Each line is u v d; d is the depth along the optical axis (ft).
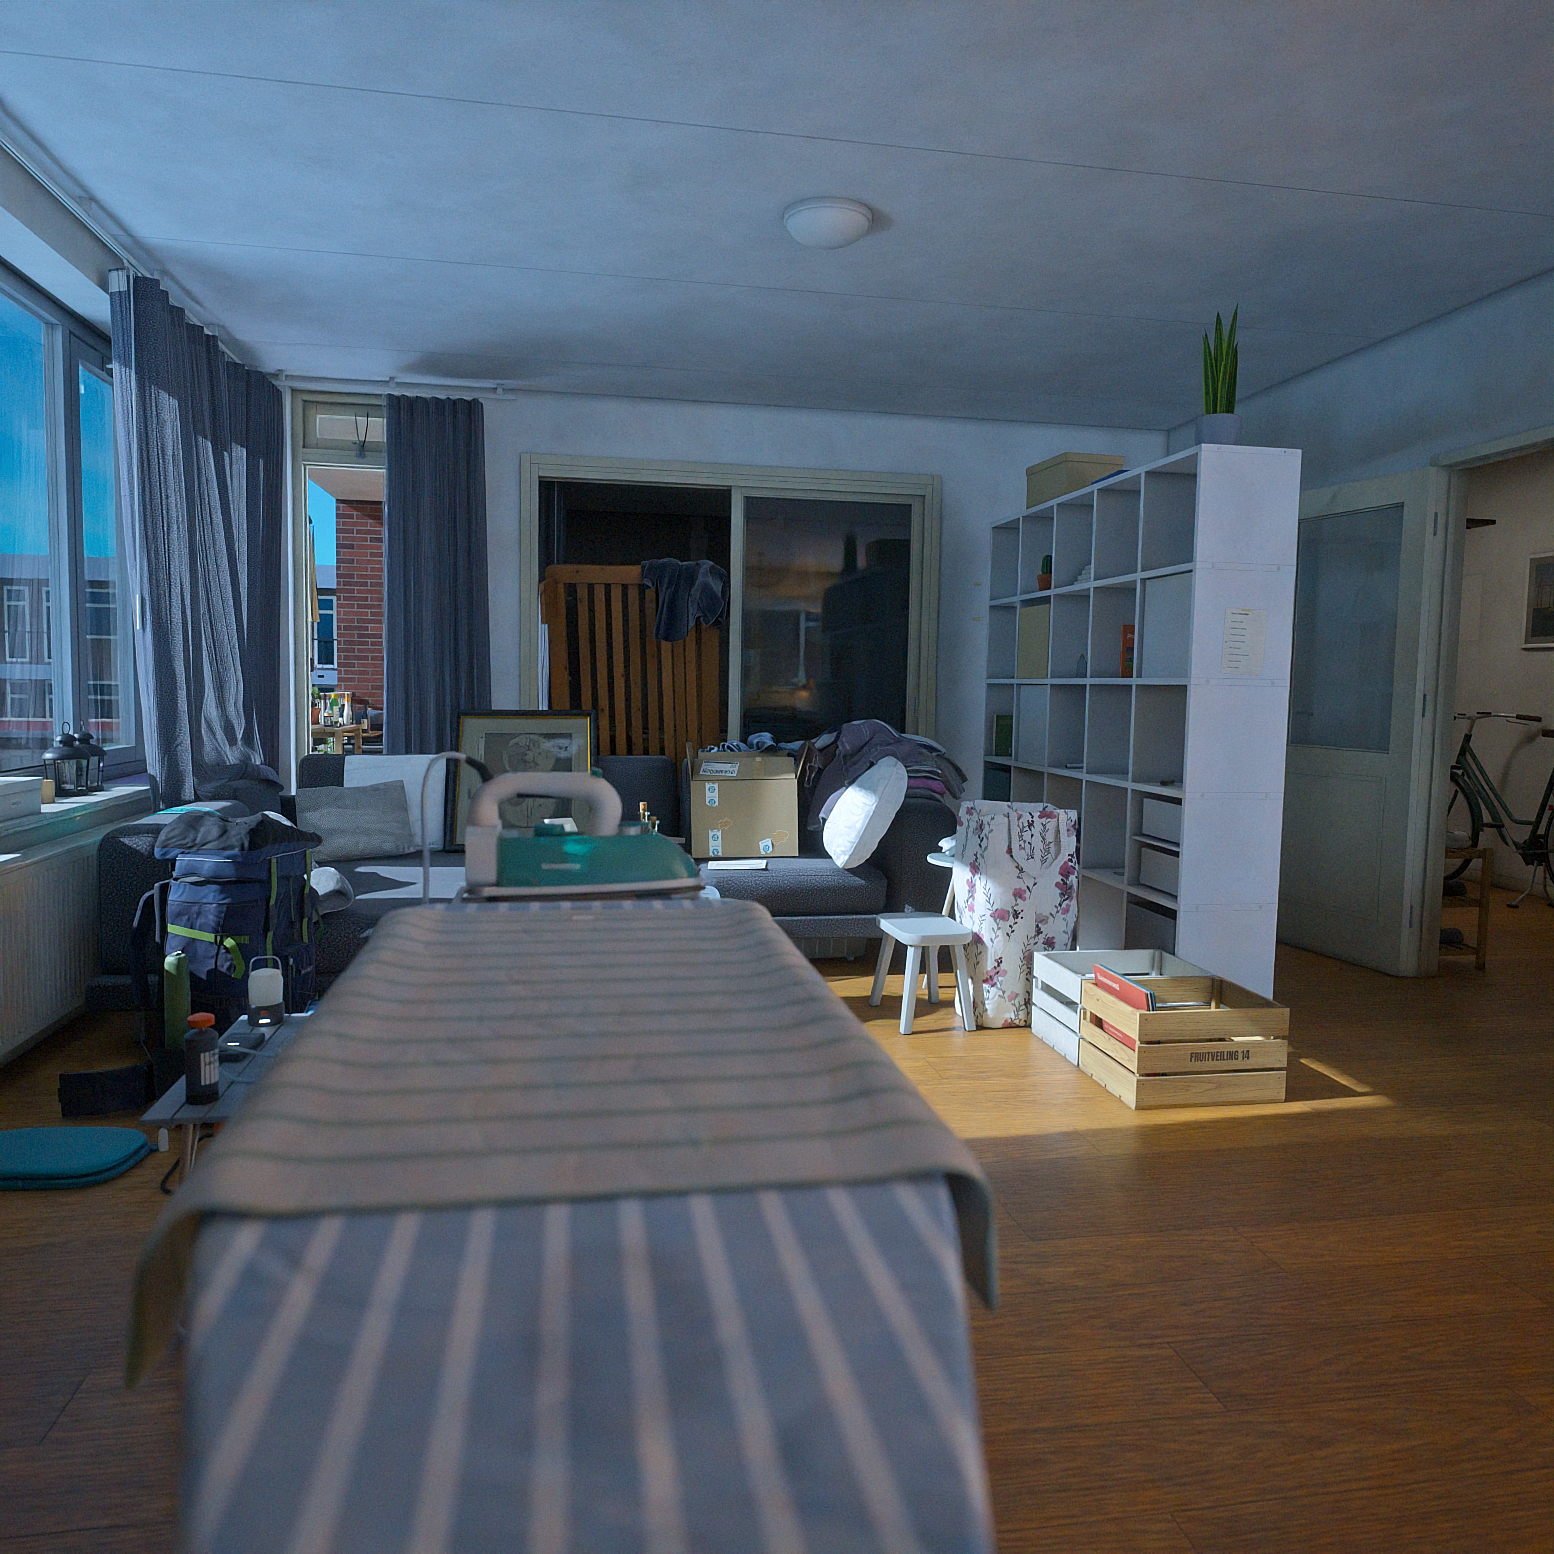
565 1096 2.240
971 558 20.992
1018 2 8.161
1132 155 10.457
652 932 3.723
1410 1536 5.087
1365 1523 5.162
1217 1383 6.187
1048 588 16.096
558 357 17.352
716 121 9.973
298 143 10.535
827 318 15.265
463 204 11.820
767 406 20.116
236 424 16.782
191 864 9.489
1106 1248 7.662
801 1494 1.170
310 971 10.191
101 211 12.178
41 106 9.936
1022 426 20.967
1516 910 20.184
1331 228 12.007
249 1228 1.709
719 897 14.139
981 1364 6.320
